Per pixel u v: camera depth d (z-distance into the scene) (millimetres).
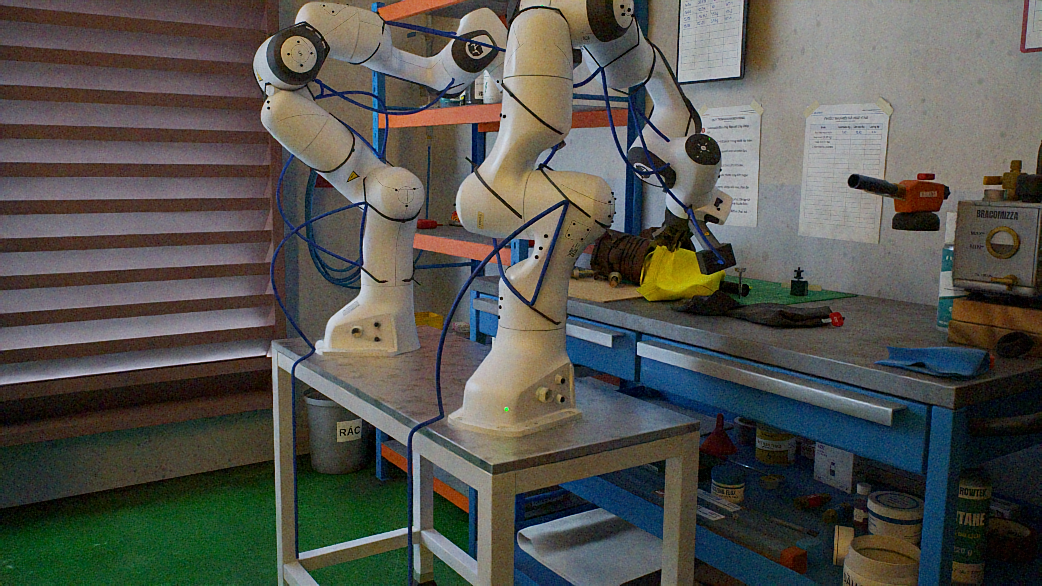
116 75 2715
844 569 1319
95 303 2807
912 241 1802
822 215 1978
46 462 2853
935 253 1762
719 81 2210
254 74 1757
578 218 1313
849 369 1222
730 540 1436
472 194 1362
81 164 2669
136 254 2814
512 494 1189
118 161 2788
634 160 1686
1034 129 1589
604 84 1506
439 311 3534
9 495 2804
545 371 1346
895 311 1667
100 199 2711
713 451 1951
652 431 1320
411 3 2666
